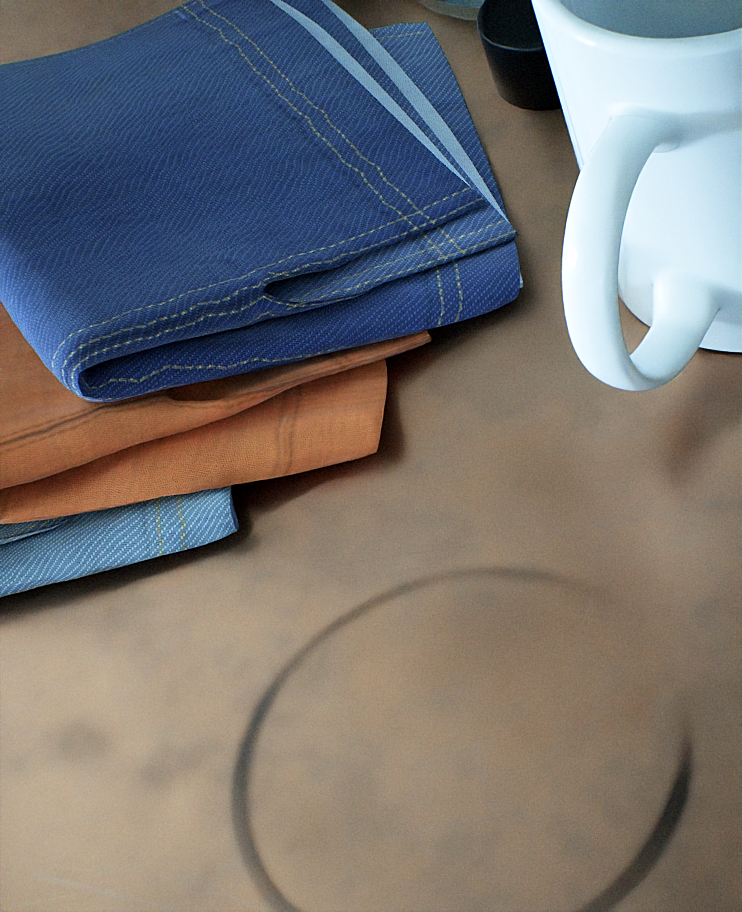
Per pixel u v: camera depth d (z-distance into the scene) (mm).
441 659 480
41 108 609
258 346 529
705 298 495
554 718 461
